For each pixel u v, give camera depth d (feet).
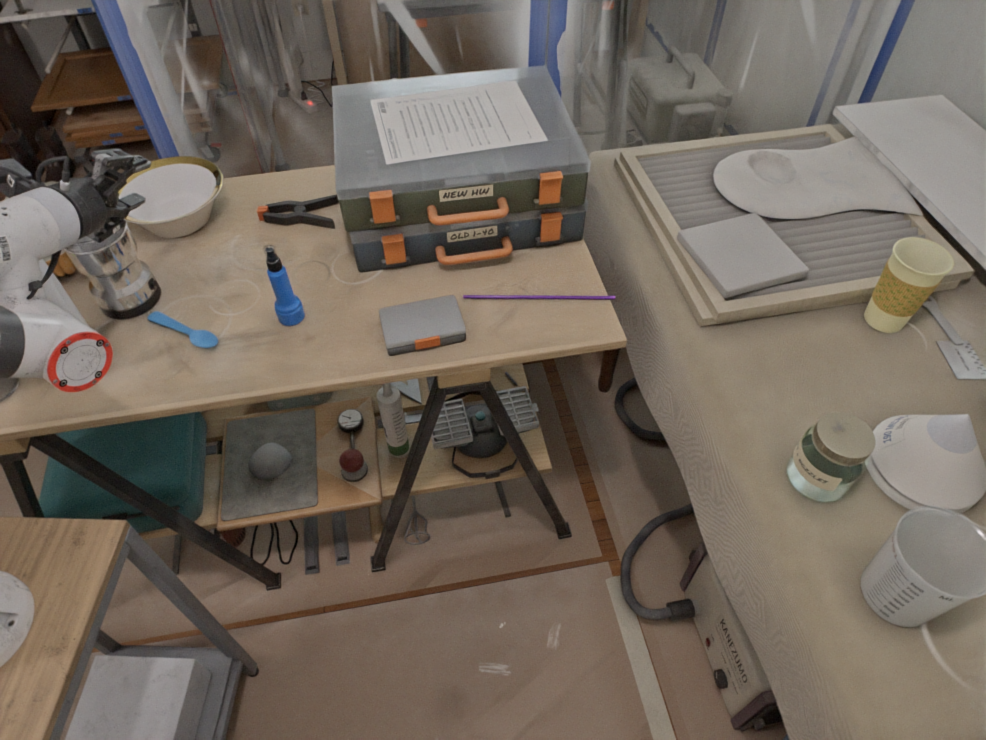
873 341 3.747
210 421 5.423
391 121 3.959
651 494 5.970
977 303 3.923
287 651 5.160
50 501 4.483
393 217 3.684
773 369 3.631
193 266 4.057
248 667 4.847
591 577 5.498
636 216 4.477
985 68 4.880
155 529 4.805
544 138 3.819
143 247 4.179
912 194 4.306
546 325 3.701
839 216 4.275
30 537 3.192
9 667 2.812
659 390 4.040
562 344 3.611
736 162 4.556
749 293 3.846
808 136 4.867
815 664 2.794
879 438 3.208
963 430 2.909
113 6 3.899
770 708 4.188
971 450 2.943
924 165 4.413
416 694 4.952
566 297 3.802
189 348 3.636
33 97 9.704
